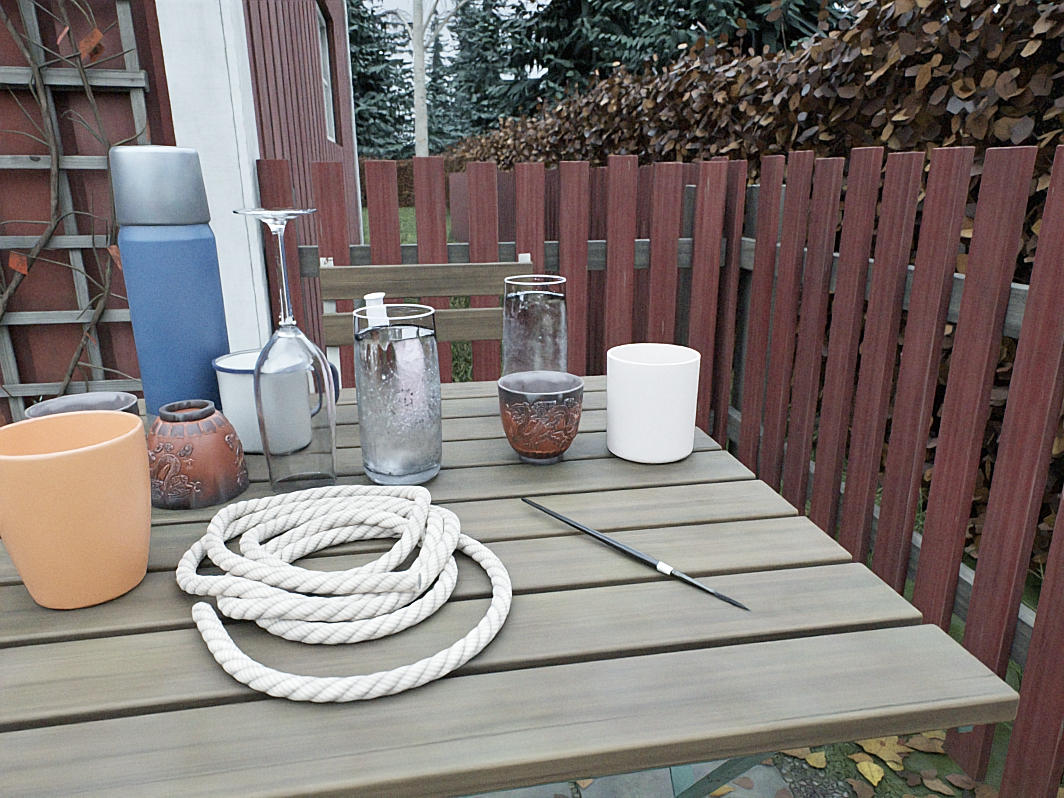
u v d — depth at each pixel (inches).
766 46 140.92
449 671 14.77
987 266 42.80
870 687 14.47
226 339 28.34
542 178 69.78
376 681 14.08
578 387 24.61
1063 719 39.70
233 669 14.58
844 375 57.15
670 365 24.30
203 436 22.19
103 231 64.06
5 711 13.99
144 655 15.54
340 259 68.71
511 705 13.99
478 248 70.59
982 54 76.19
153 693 14.41
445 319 56.97
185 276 26.30
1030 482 40.71
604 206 120.94
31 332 65.36
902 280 50.74
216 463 22.38
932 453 87.27
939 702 14.09
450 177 454.08
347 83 233.57
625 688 14.44
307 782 12.27
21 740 13.27
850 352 56.54
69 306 65.28
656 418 24.83
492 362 74.02
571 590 17.85
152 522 21.56
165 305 26.27
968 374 44.66
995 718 14.35
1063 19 65.82
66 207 62.05
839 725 13.73
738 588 17.89
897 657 15.36
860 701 14.09
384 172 67.23
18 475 15.63
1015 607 42.82
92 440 18.67
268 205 66.35
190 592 17.13
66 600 16.96
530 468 25.22
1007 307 42.61
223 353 28.09
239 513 20.62
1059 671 39.66
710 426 81.19
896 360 90.60
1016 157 40.48
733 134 128.64
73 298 65.16
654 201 72.23
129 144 62.53
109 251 62.40
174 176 25.52
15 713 13.93
